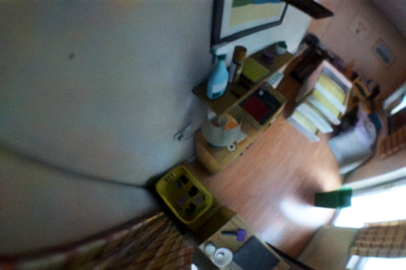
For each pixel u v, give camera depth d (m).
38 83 0.174
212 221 1.271
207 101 0.638
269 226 1.529
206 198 1.270
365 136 1.287
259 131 1.144
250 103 1.196
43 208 0.210
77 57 0.219
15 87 0.123
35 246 0.113
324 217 1.494
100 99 0.354
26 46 0.100
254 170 1.812
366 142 1.284
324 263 0.853
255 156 1.883
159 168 1.197
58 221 0.236
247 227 0.918
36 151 0.255
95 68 0.276
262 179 1.765
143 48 0.334
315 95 1.526
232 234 0.881
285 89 2.346
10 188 0.126
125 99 0.429
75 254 0.142
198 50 0.485
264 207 1.628
